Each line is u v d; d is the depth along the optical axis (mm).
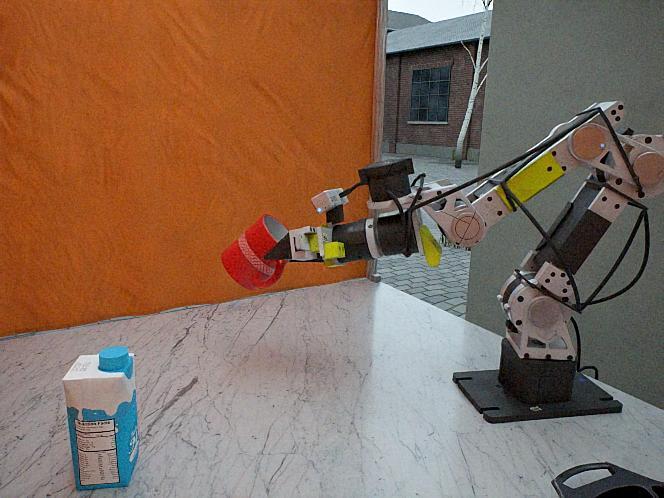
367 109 1225
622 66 1610
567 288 686
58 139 900
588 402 728
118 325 988
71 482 561
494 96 2040
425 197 669
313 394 753
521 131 1951
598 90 1683
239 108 1064
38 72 861
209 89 1016
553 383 717
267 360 857
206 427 667
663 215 1555
